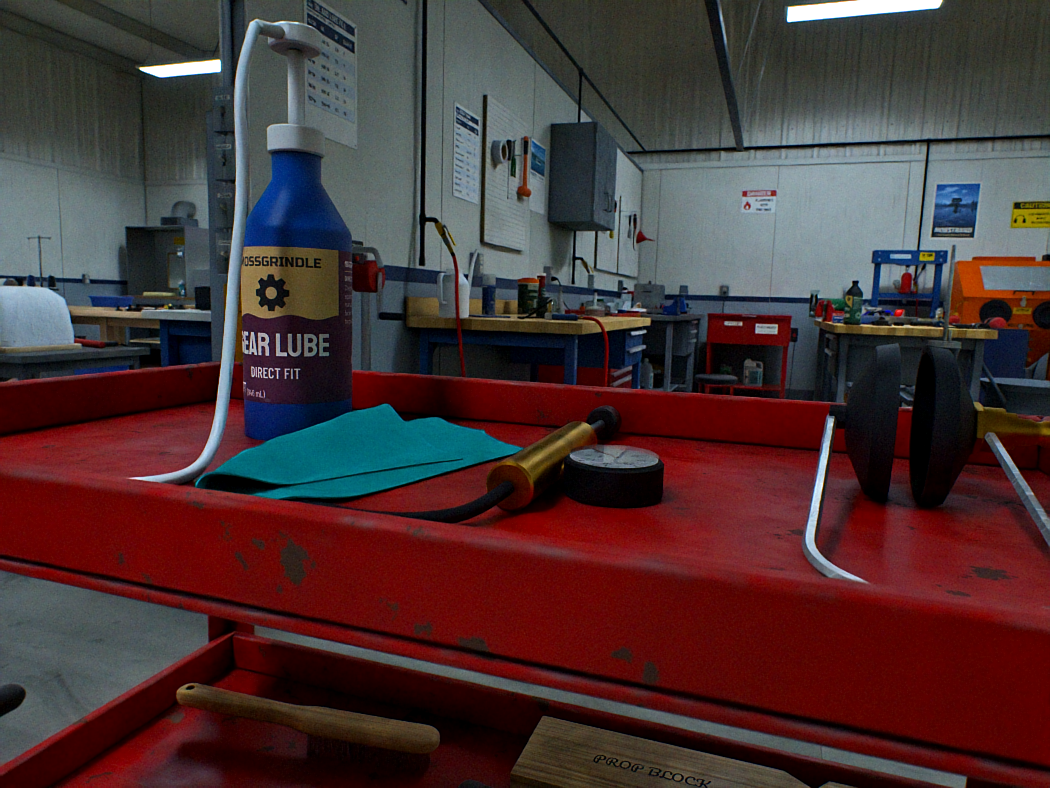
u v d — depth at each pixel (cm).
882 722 18.9
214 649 77.4
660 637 20.6
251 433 56.0
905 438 55.2
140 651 191.3
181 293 927.5
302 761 64.5
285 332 54.0
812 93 707.5
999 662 17.8
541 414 64.8
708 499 42.1
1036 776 17.8
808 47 704.3
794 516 39.2
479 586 22.4
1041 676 17.5
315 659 76.3
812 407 57.1
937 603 18.3
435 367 321.0
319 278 54.4
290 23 53.4
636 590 20.7
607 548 21.6
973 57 660.2
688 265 763.8
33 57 836.0
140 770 62.7
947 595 18.7
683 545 33.9
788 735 19.7
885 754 18.9
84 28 835.0
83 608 216.0
